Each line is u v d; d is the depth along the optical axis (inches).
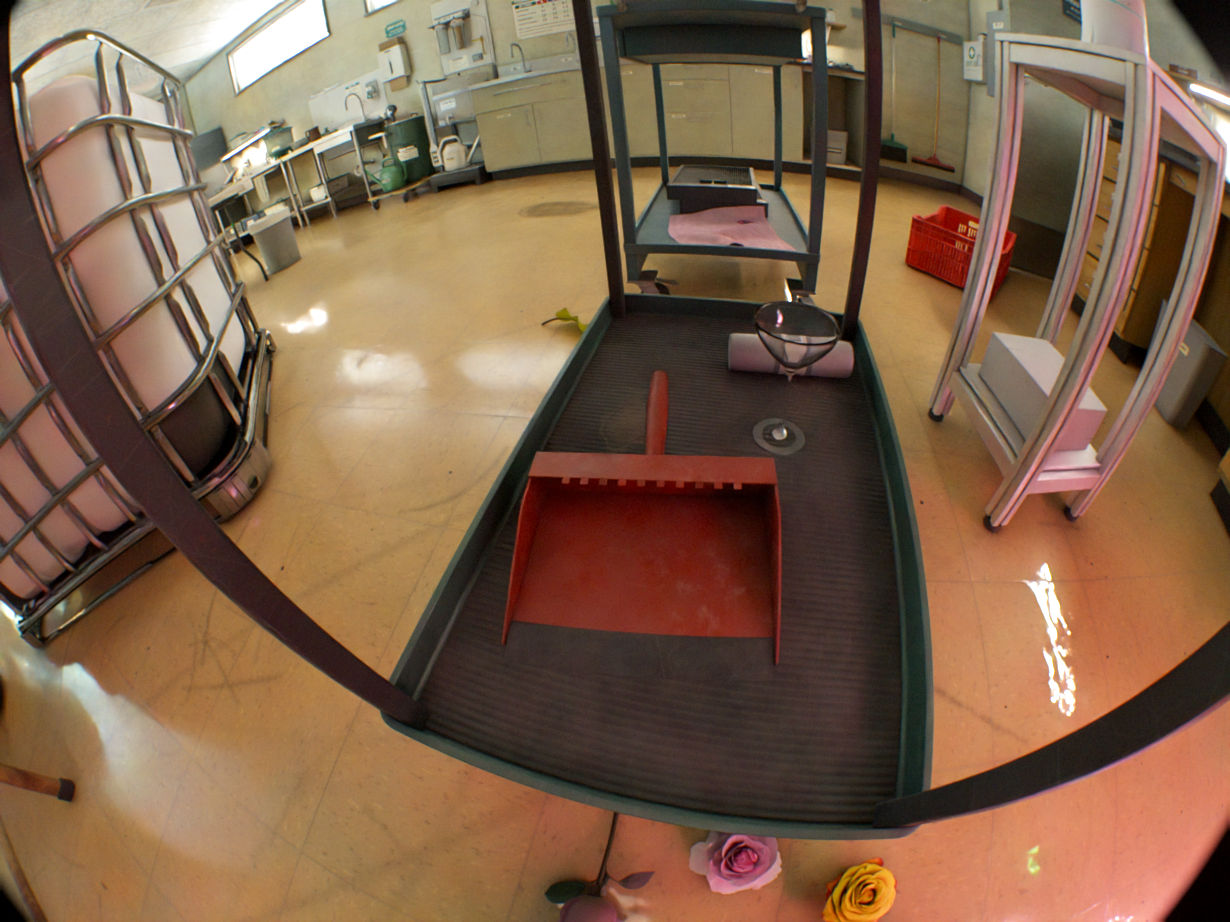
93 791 12.63
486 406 40.59
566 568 19.13
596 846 15.98
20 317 2.48
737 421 24.67
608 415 26.22
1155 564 16.61
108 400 4.44
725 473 18.69
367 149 150.35
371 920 12.41
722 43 31.82
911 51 80.72
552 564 19.35
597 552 19.55
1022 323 43.99
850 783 11.17
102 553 25.85
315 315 67.12
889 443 20.74
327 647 10.12
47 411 17.82
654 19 28.92
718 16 26.71
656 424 21.02
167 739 18.27
